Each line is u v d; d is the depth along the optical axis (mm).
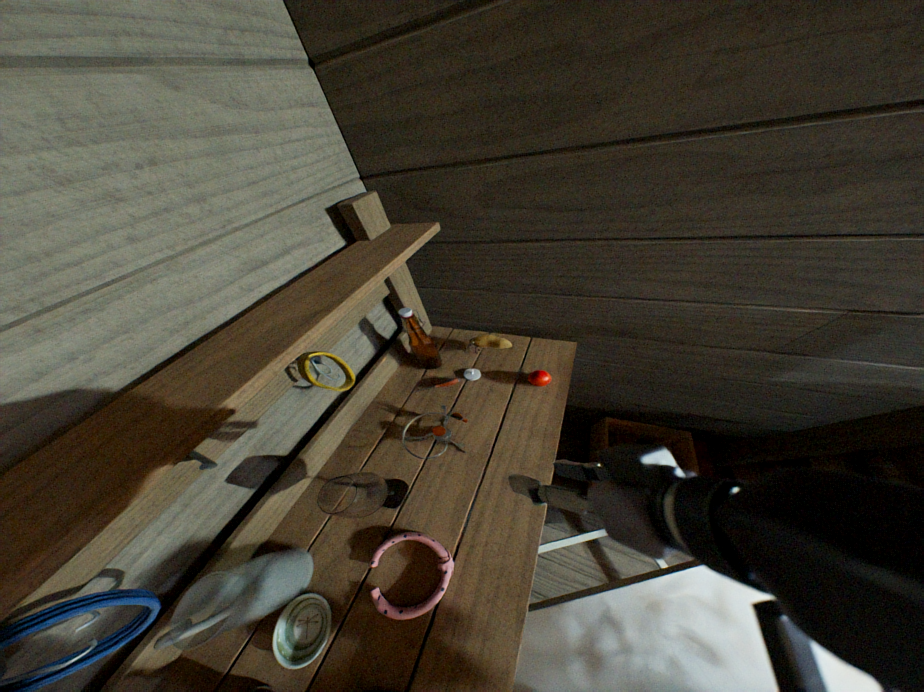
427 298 817
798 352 576
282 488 491
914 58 241
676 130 327
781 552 65
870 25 233
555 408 593
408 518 481
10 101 198
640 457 116
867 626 56
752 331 563
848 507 67
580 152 377
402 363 782
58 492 198
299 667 354
